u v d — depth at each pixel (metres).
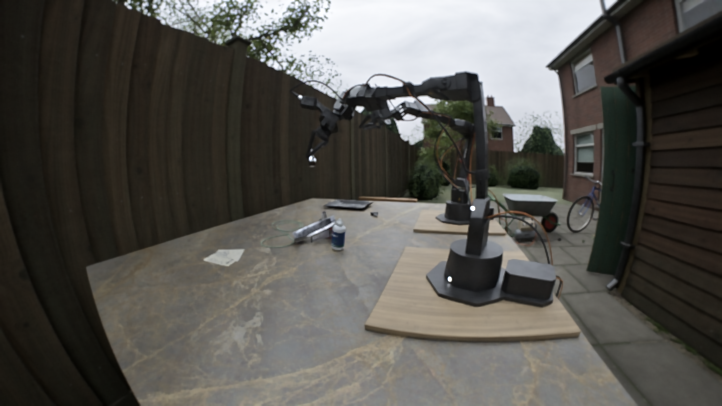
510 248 0.625
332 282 0.501
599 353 0.635
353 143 2.849
